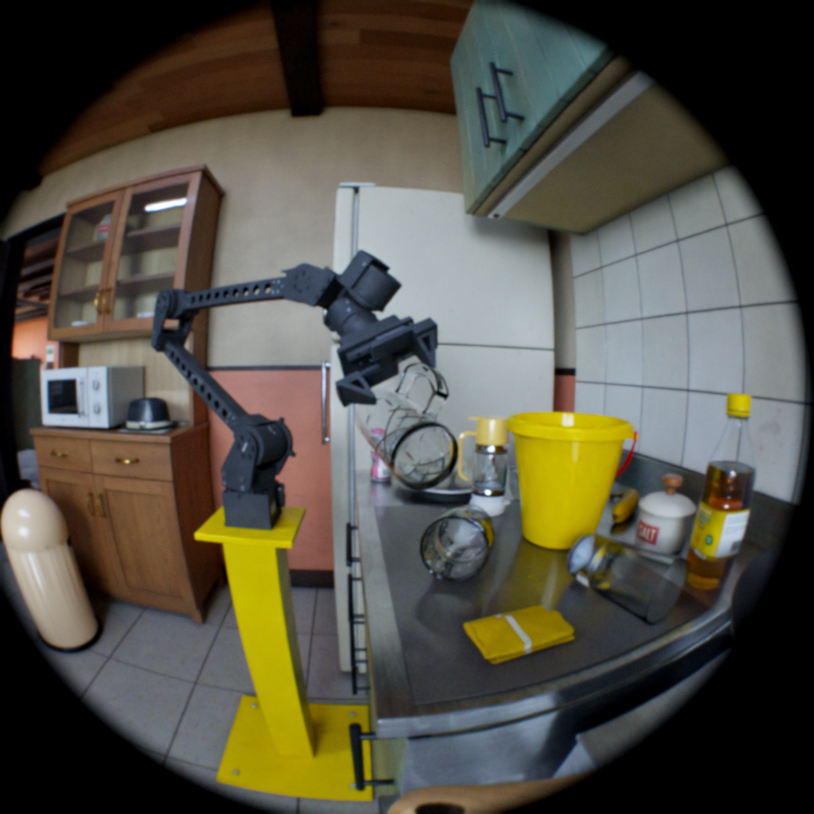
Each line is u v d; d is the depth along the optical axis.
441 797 0.059
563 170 0.573
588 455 0.441
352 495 1.070
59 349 6.506
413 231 1.010
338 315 0.532
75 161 1.418
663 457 0.639
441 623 0.337
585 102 0.348
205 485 1.602
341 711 0.929
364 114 1.598
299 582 1.778
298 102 1.427
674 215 0.532
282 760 0.674
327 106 1.569
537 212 0.800
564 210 0.760
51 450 1.188
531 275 1.050
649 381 0.692
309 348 1.689
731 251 0.401
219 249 1.607
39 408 2.222
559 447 0.453
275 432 0.647
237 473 0.632
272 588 0.643
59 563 0.915
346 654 1.105
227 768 0.588
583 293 0.943
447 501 0.733
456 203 1.012
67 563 0.963
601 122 0.372
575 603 0.343
